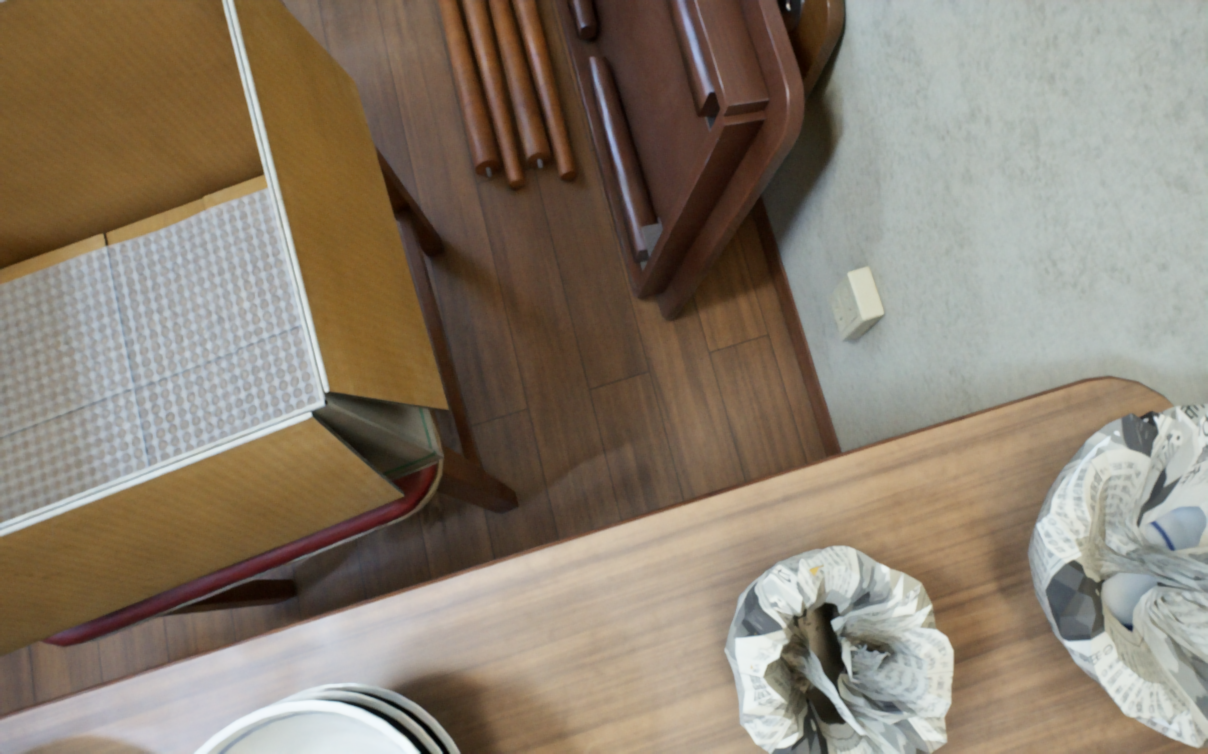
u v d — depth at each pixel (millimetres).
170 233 671
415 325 540
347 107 561
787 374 1099
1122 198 404
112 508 394
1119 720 331
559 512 1063
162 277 663
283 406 635
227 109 589
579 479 1072
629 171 1045
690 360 1105
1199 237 361
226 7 444
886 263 723
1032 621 340
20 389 640
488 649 341
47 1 453
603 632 341
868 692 281
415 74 1203
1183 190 364
